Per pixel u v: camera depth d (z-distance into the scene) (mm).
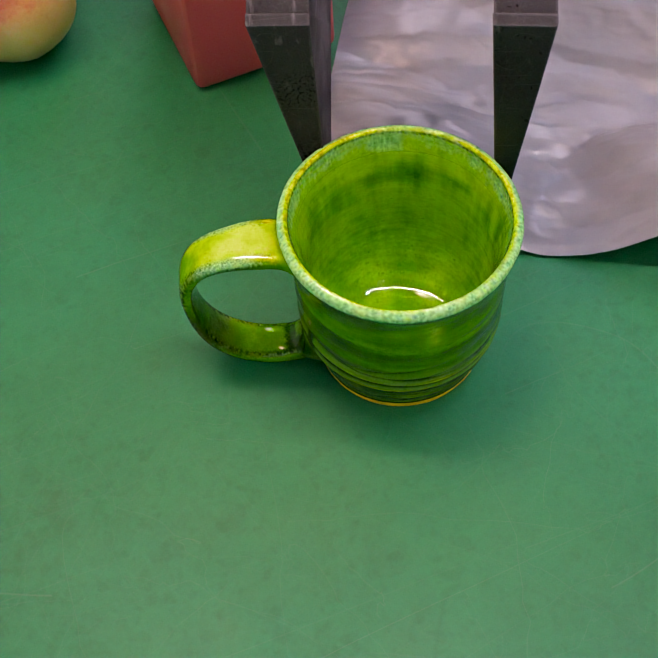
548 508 589
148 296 654
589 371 623
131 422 620
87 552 587
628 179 658
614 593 567
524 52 529
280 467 605
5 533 593
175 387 628
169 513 596
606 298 643
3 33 692
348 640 563
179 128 707
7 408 626
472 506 592
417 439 610
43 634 568
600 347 630
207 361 635
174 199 683
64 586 579
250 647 563
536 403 616
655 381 619
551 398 617
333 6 748
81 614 573
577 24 714
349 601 572
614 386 619
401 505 593
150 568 583
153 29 745
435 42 721
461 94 708
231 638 565
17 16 687
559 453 603
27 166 699
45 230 677
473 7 721
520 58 531
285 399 623
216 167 693
